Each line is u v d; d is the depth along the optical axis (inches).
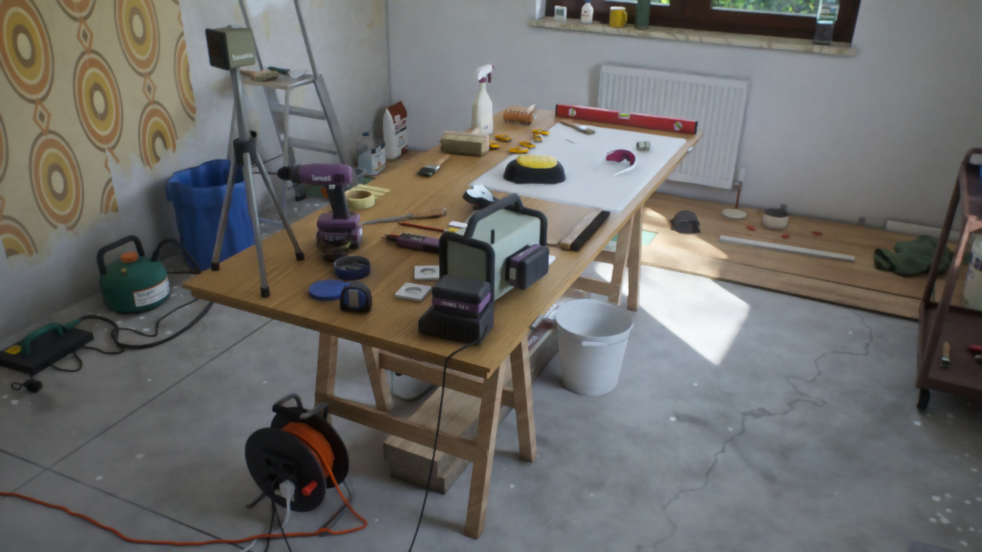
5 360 121.11
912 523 96.28
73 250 136.86
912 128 163.70
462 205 101.71
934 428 112.69
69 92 130.25
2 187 123.63
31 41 123.07
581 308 121.49
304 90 181.77
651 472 103.11
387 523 94.32
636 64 182.05
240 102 75.38
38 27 123.60
